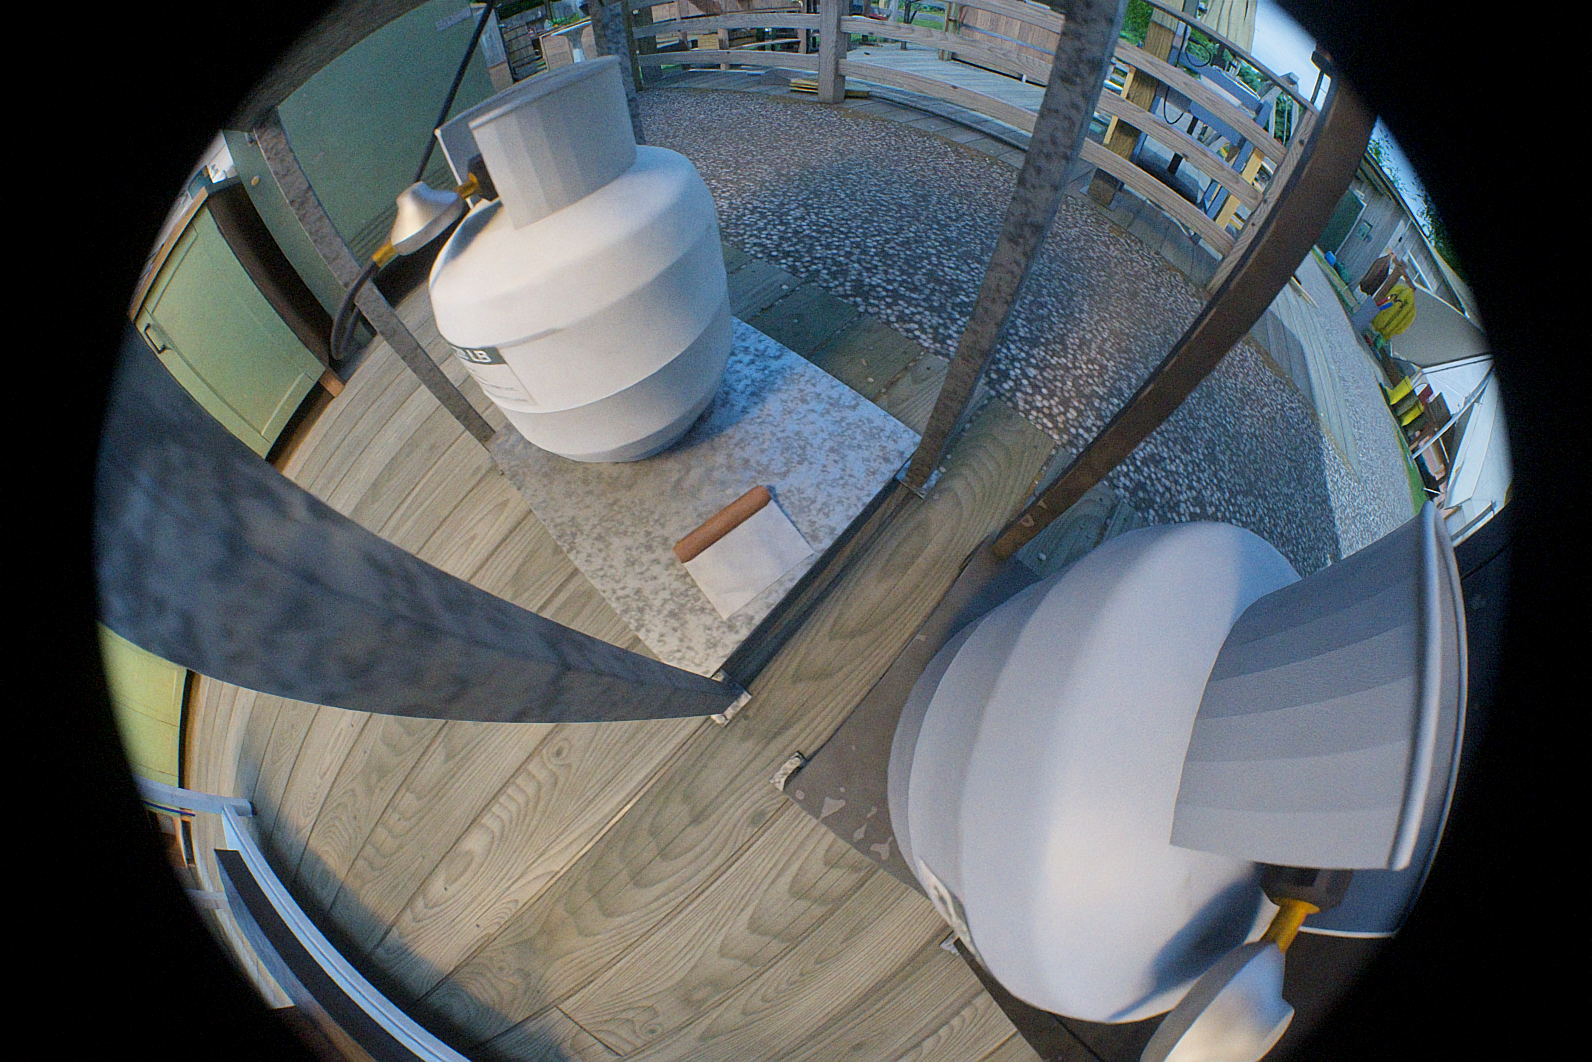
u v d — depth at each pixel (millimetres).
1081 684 144
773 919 428
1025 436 678
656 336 357
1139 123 682
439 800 452
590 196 256
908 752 281
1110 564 180
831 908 437
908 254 855
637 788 488
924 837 212
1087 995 87
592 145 222
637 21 1280
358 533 63
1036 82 2199
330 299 608
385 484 648
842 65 1147
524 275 251
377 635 57
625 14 1085
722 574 509
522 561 595
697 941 410
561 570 591
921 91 1097
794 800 414
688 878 446
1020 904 119
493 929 379
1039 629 185
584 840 456
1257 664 94
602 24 234
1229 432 716
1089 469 314
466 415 527
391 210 609
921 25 5185
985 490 640
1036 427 685
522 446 584
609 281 284
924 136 1199
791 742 515
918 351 739
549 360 314
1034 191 221
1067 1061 120
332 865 345
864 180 1002
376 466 664
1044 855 120
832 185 984
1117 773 120
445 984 302
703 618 498
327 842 365
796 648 558
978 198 995
